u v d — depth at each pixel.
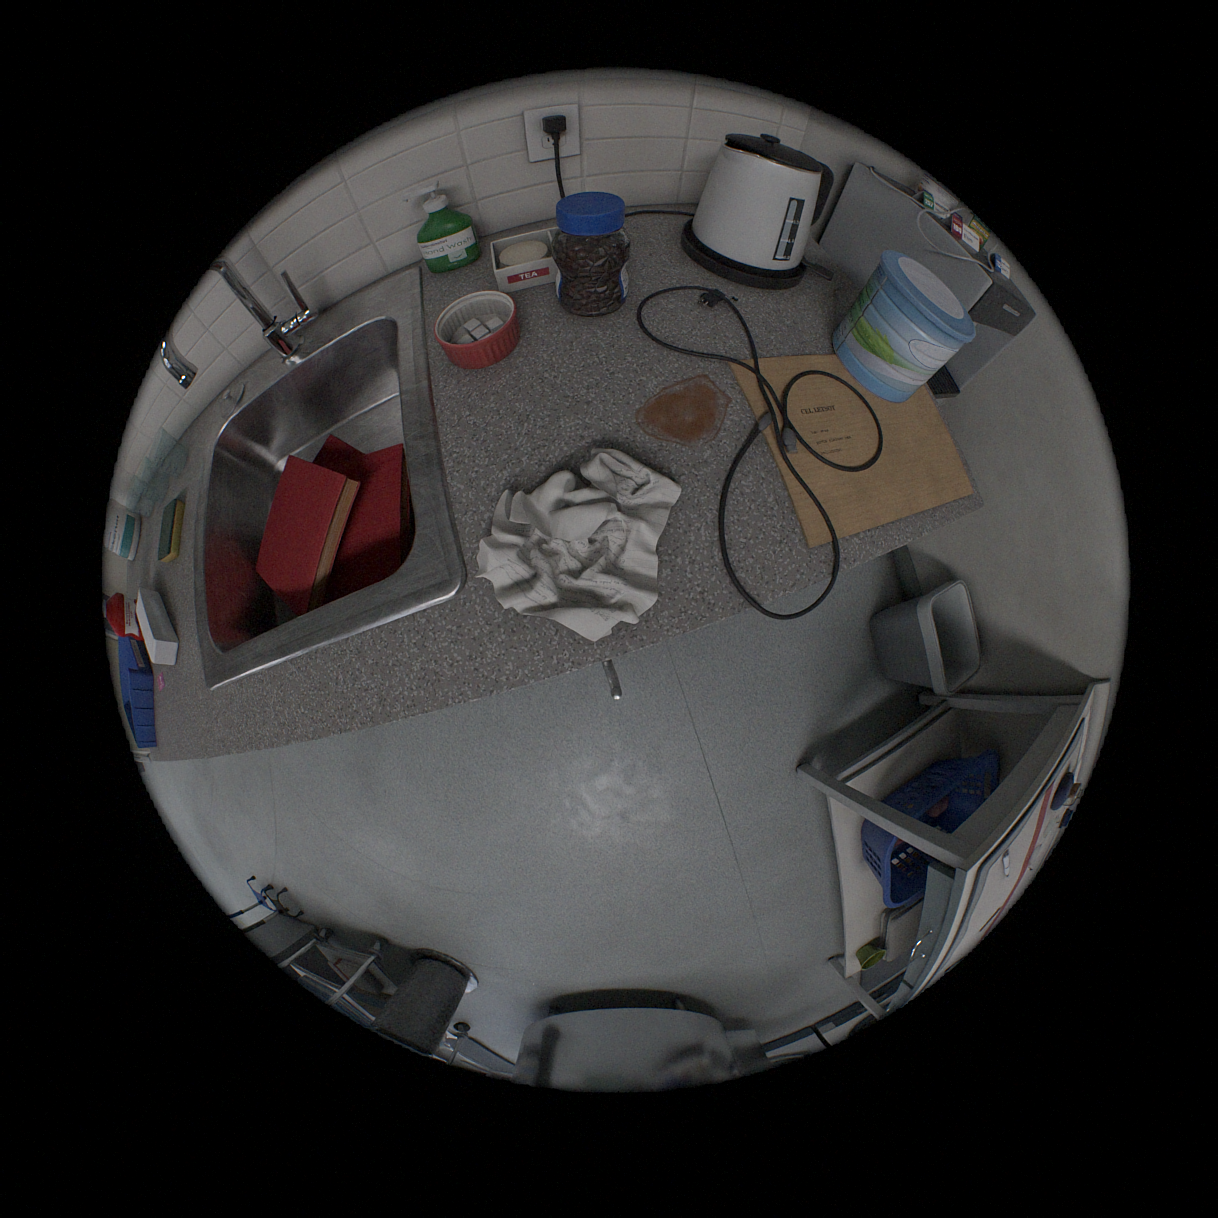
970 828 0.429
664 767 1.201
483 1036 0.902
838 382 0.398
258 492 0.518
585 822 1.169
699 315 0.412
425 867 1.119
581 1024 0.779
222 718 0.329
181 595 0.352
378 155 0.182
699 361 0.401
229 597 0.409
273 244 0.220
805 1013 0.938
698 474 0.380
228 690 0.336
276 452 0.536
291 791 1.135
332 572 0.476
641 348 0.402
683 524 0.373
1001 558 0.766
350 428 0.569
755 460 0.384
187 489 0.378
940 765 0.922
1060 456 0.435
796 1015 0.940
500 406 0.389
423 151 0.221
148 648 0.268
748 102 0.184
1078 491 0.398
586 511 0.314
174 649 0.327
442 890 1.104
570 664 0.353
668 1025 0.760
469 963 1.037
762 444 0.386
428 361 0.399
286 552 0.452
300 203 0.179
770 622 1.272
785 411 0.378
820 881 1.121
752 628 1.268
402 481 0.507
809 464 0.380
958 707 0.978
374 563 0.478
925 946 0.355
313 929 0.955
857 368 0.383
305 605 0.425
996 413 0.623
